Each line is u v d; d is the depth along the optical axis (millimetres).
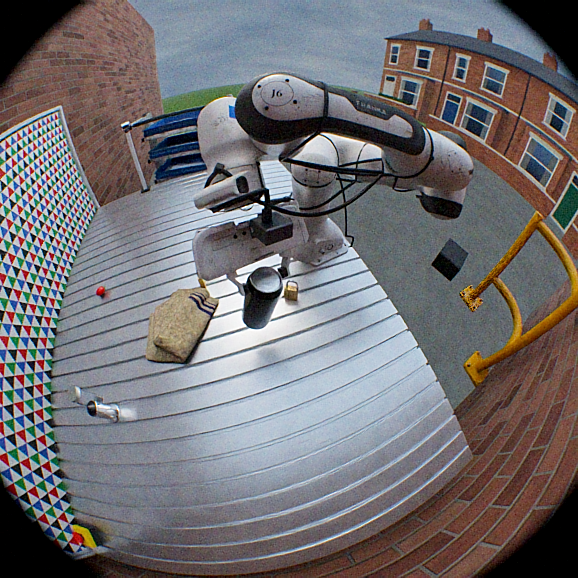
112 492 238
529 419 319
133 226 833
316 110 186
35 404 255
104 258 709
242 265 329
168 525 225
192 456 361
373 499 305
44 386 332
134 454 331
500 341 1327
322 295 642
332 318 598
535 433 234
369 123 201
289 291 599
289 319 592
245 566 177
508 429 386
